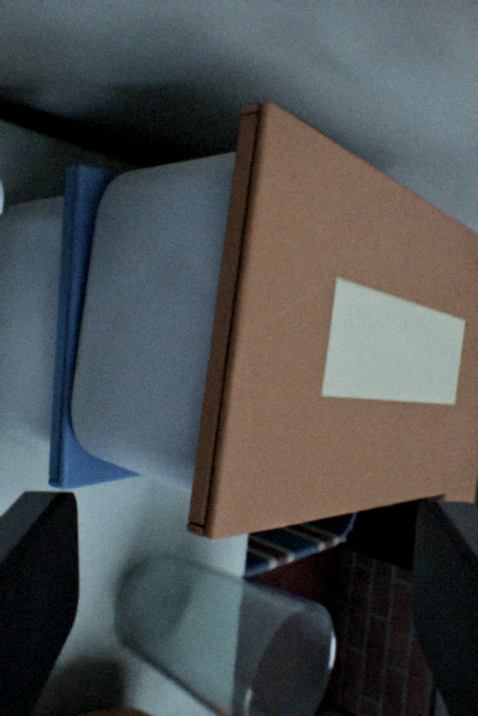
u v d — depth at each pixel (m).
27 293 0.237
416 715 1.778
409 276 0.218
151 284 0.184
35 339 0.233
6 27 0.208
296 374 0.173
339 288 0.185
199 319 0.169
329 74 0.221
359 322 0.195
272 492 0.169
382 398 0.211
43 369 0.229
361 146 0.299
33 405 0.233
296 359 0.172
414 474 0.236
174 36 0.203
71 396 0.212
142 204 0.191
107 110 0.281
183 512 0.370
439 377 0.244
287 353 0.169
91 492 0.318
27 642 0.075
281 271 0.164
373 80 0.223
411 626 1.800
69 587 0.092
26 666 0.075
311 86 0.233
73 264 0.209
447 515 0.085
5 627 0.068
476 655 0.069
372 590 1.887
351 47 0.199
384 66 0.211
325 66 0.215
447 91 0.226
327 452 0.188
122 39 0.209
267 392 0.164
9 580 0.069
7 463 0.282
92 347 0.201
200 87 0.244
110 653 0.337
